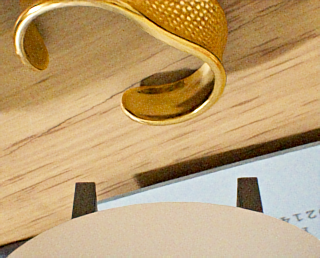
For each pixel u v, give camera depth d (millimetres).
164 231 140
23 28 249
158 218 144
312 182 315
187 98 282
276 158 305
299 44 276
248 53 279
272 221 149
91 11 266
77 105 297
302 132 307
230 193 319
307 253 144
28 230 350
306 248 145
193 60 281
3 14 267
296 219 331
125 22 269
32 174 324
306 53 279
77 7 265
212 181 313
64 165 320
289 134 308
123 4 234
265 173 311
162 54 279
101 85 290
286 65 283
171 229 141
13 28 271
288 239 145
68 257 140
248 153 315
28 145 312
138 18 237
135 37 274
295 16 268
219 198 321
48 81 288
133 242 139
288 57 281
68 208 339
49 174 324
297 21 269
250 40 275
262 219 148
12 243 356
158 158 317
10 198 334
